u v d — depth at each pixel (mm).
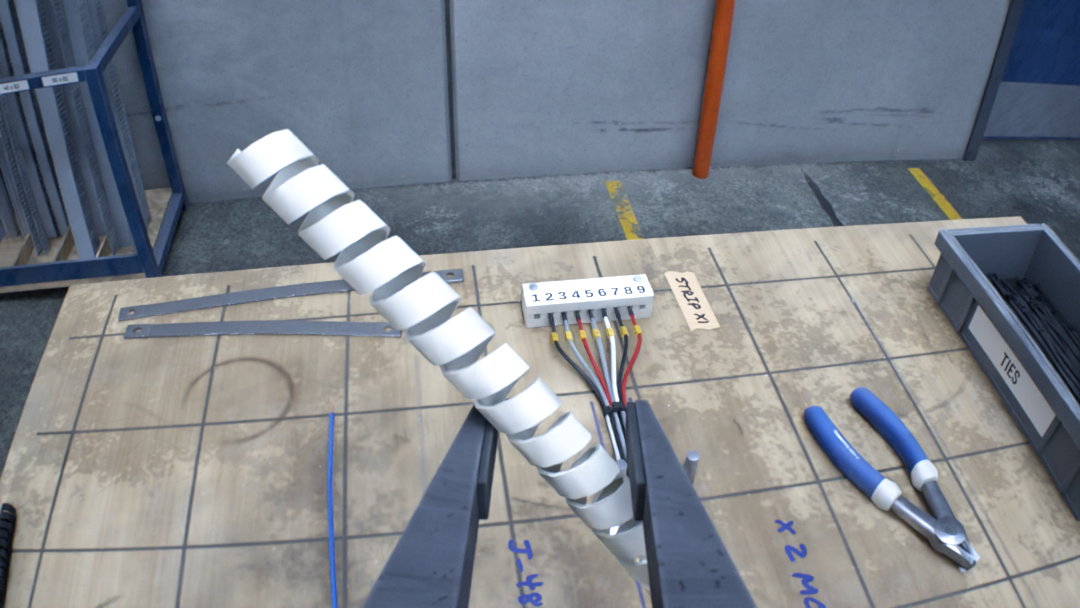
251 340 609
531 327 628
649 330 629
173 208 2159
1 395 1695
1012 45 2459
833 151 2510
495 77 2190
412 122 2239
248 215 2240
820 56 2283
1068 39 2466
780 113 2393
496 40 2121
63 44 1662
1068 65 2536
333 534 482
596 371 584
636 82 2262
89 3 1689
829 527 495
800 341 623
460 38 2101
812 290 670
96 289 648
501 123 2284
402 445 539
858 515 501
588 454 197
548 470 193
